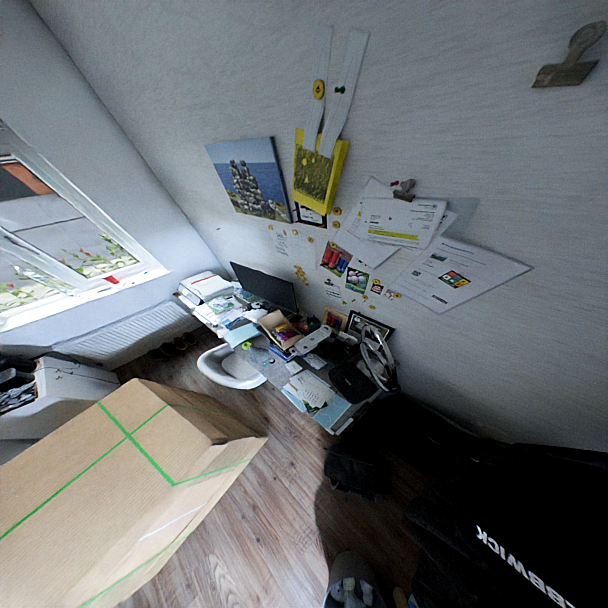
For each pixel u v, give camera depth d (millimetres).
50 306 1505
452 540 561
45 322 1460
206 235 1631
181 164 1007
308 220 729
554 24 227
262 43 413
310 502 1176
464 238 450
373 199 509
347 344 1054
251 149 624
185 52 536
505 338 581
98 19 638
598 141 263
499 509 538
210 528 1131
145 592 985
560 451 503
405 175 430
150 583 1004
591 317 413
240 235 1208
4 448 1242
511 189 346
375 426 1225
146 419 906
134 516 666
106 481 745
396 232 536
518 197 348
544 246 375
